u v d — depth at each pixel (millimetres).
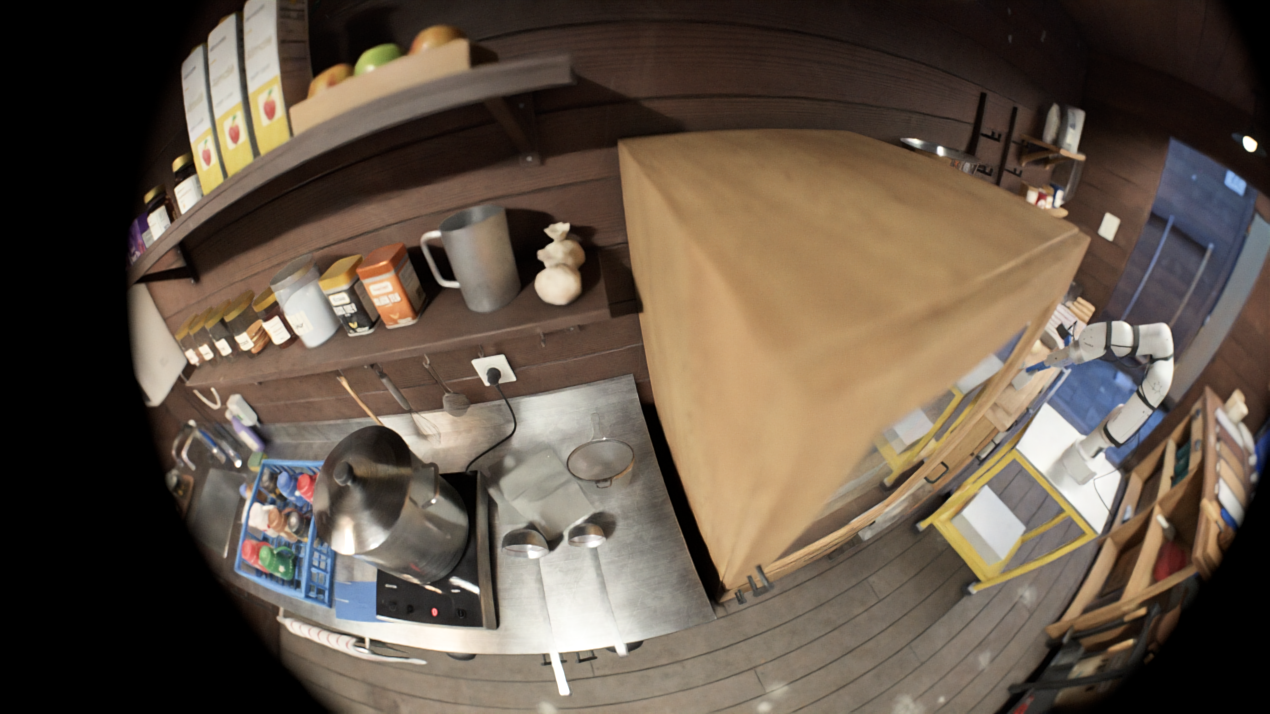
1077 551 681
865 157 441
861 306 152
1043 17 693
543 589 416
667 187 296
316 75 239
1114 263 1129
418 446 629
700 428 303
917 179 361
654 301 425
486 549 444
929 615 754
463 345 402
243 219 235
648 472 680
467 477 547
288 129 158
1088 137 1143
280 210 291
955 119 791
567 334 698
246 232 248
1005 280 177
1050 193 1085
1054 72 879
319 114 168
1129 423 360
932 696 412
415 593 287
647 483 656
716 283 172
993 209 292
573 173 536
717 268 180
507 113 317
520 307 461
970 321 144
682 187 296
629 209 515
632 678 636
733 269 180
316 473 410
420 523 322
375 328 388
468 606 310
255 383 330
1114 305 1691
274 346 293
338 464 274
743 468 191
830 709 488
